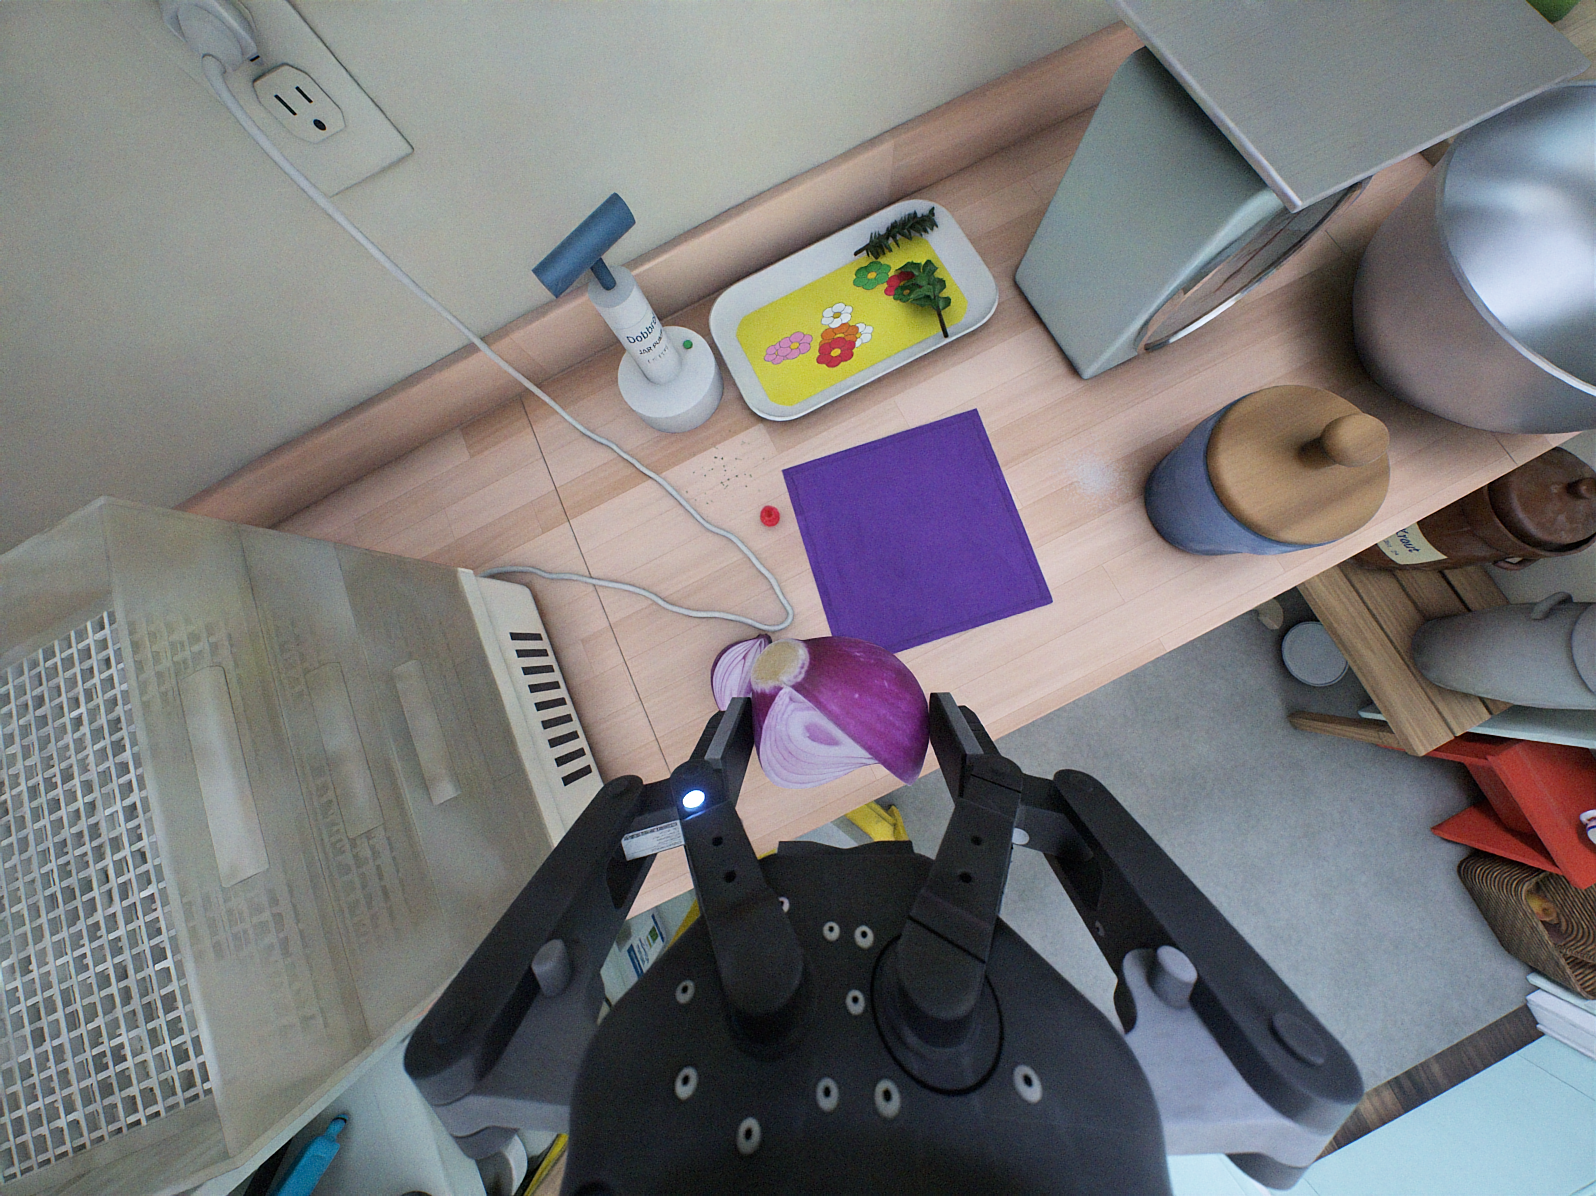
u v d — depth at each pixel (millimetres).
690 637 383
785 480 396
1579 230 325
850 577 378
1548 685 694
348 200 262
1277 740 1111
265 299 285
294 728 182
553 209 317
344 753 193
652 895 354
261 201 244
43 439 292
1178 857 1091
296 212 256
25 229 210
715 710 372
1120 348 344
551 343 399
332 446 389
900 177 406
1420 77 198
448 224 296
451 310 347
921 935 60
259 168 233
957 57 346
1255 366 377
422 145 256
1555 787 844
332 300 304
